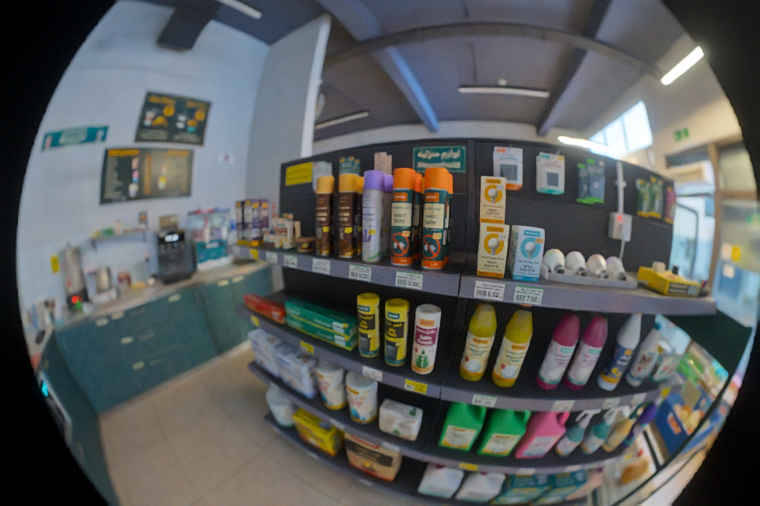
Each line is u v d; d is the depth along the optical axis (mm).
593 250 531
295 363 752
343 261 540
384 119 5041
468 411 511
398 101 4008
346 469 722
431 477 558
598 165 393
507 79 2539
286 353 803
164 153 1132
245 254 737
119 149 628
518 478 444
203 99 1320
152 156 1013
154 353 889
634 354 392
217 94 1461
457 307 811
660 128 818
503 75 2457
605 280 334
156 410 678
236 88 1639
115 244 797
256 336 890
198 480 396
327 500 601
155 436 470
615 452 238
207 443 695
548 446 387
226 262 1783
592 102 2095
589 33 683
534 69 2009
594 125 2728
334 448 799
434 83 3155
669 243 334
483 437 509
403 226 498
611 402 279
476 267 518
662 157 975
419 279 463
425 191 470
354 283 953
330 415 700
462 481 582
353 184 556
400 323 551
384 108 4381
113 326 562
